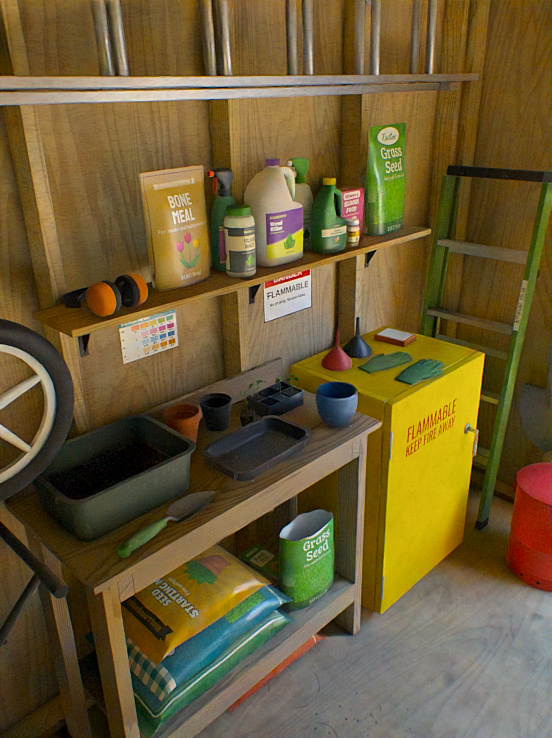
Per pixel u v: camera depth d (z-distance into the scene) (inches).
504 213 105.94
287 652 79.20
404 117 98.68
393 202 87.87
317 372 87.67
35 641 76.44
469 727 77.56
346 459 76.69
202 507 61.59
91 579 53.68
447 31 98.72
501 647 88.26
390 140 86.38
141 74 66.06
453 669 85.10
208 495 63.50
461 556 105.15
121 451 68.09
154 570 58.76
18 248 61.97
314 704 80.70
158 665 67.67
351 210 83.96
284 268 73.47
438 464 92.22
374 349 94.90
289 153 83.70
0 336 47.71
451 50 99.14
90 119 63.53
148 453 67.20
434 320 112.31
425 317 110.21
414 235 89.29
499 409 103.58
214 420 75.50
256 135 78.96
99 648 60.05
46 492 57.67
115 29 54.19
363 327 106.42
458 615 93.60
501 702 80.57
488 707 79.96
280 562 80.28
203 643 69.85
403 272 110.33
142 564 55.83
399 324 114.02
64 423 53.86
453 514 100.96
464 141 103.52
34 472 53.18
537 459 115.30
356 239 82.30
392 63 93.24
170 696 68.14
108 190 66.95
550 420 104.53
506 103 100.49
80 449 65.45
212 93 64.54
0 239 60.54
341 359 88.12
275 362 86.64
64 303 62.91
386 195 86.36
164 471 61.26
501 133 102.41
